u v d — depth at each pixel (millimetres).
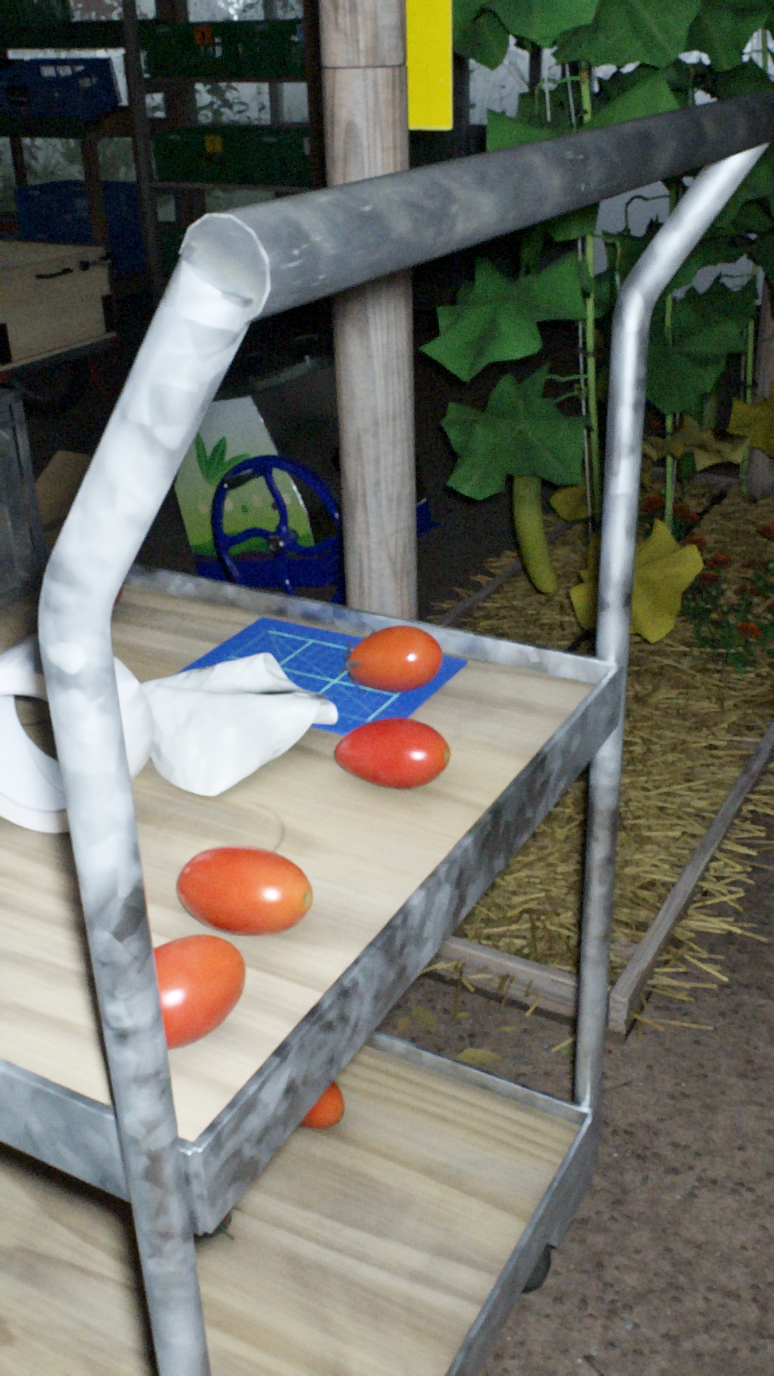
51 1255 1003
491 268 1730
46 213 5272
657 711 2042
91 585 389
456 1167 1068
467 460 1773
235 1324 945
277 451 2416
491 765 819
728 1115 1372
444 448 3511
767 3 1880
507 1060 1452
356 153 1195
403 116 1199
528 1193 1043
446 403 3922
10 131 4912
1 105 4921
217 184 4884
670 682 2136
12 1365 922
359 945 664
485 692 908
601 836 975
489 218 425
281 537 2430
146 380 343
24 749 791
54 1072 589
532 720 870
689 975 1572
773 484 2919
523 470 1710
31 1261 998
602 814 966
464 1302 956
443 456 3451
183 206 5364
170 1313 543
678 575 1838
